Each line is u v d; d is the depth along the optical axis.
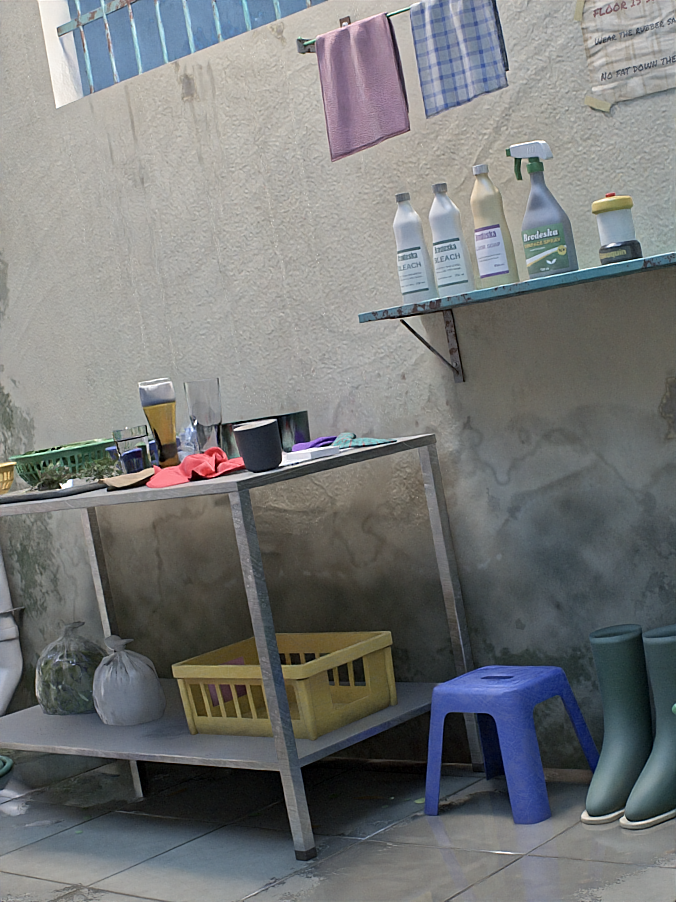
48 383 4.321
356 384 3.567
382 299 3.475
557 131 3.100
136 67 5.324
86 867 3.219
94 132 4.026
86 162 4.065
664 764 2.919
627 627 3.131
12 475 3.812
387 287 3.459
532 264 3.041
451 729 3.545
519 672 3.190
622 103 2.991
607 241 2.913
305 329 3.644
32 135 4.198
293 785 3.012
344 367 3.582
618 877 2.624
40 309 4.292
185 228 3.856
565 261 2.998
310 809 3.386
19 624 4.606
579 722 3.158
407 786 3.435
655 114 2.947
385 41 3.146
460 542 3.440
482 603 3.427
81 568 4.358
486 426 3.341
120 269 4.042
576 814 3.018
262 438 3.065
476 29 3.001
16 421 4.449
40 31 4.108
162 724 3.571
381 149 3.406
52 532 4.421
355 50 3.195
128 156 3.953
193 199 3.821
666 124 2.935
